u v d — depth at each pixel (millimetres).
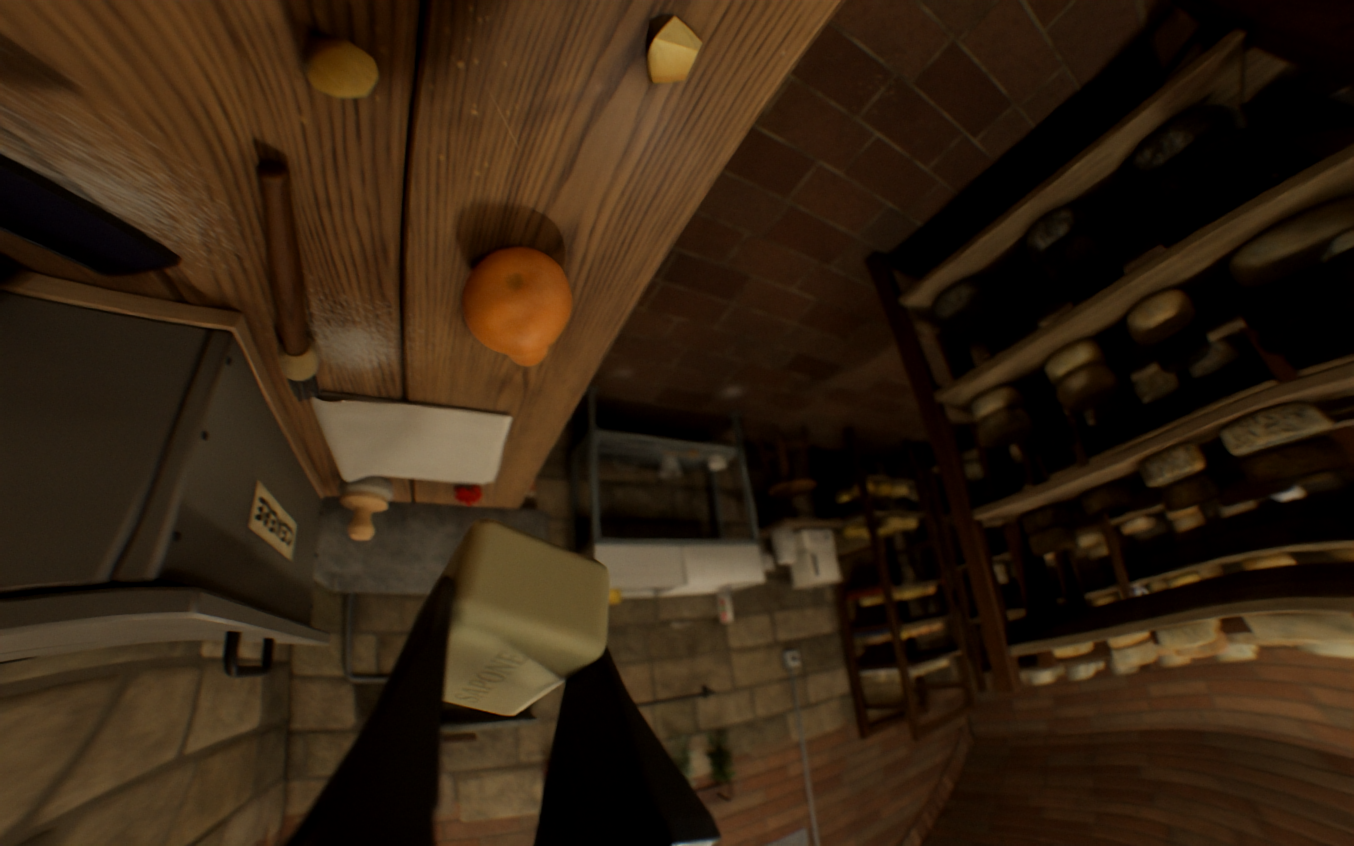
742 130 224
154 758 635
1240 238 665
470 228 256
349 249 248
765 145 1060
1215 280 777
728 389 2172
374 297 290
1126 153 830
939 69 876
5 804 491
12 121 162
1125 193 939
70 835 557
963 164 1132
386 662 1474
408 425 446
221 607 222
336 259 252
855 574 2843
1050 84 889
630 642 1984
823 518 2574
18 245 203
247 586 309
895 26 787
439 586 123
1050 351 1022
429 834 66
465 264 281
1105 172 883
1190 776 1617
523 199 245
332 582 1390
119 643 350
